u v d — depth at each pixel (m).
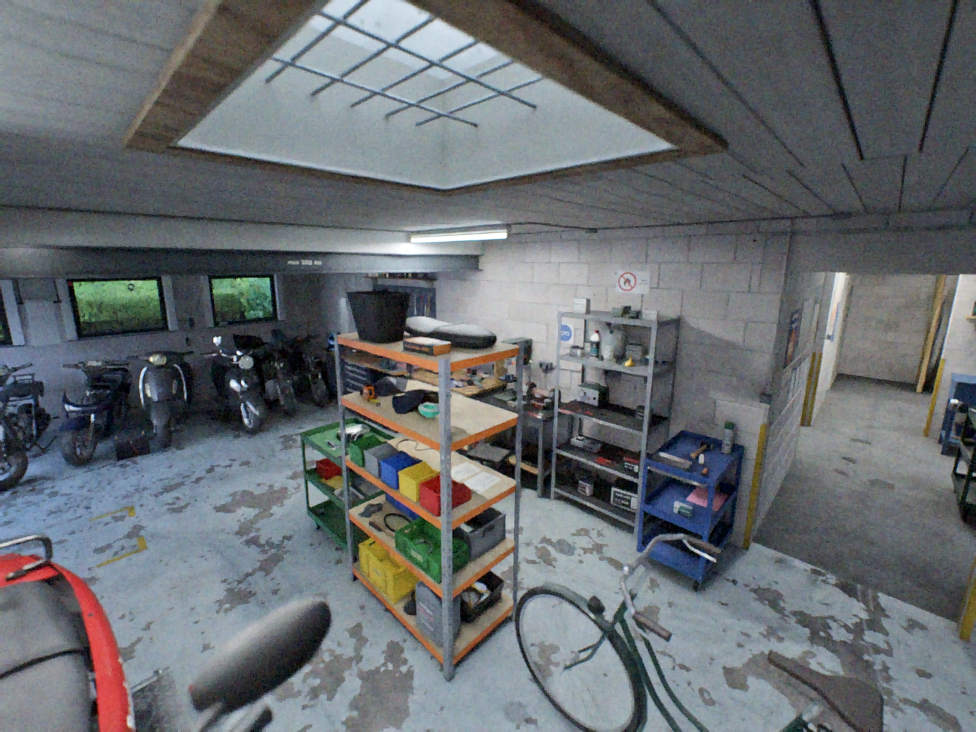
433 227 3.515
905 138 0.978
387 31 1.342
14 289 5.119
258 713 0.544
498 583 2.665
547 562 3.114
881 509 3.795
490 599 2.486
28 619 0.917
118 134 0.961
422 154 1.500
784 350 3.152
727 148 1.004
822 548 3.274
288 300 7.490
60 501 3.890
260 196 1.861
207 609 2.686
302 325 7.730
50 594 0.992
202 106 0.724
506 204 2.101
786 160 1.190
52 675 0.836
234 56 0.547
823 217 2.495
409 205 2.158
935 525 3.565
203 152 1.055
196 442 5.167
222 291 8.184
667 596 2.799
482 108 1.406
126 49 0.575
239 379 5.406
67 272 2.433
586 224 3.197
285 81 1.147
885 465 4.622
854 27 0.518
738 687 2.200
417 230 3.849
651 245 3.437
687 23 0.508
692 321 3.296
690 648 2.422
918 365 7.695
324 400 6.358
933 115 0.826
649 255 3.460
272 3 0.435
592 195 1.820
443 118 1.542
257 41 0.510
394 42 0.901
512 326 4.619
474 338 2.187
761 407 3.046
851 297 8.212
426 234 3.773
